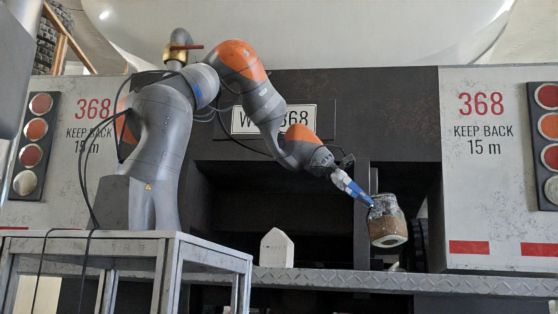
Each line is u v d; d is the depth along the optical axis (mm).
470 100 2120
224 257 1323
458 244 1958
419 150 2093
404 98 2171
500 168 2018
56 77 2496
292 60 2412
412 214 3115
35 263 1963
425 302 2418
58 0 8240
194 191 2287
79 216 2254
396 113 2156
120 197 1275
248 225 2496
